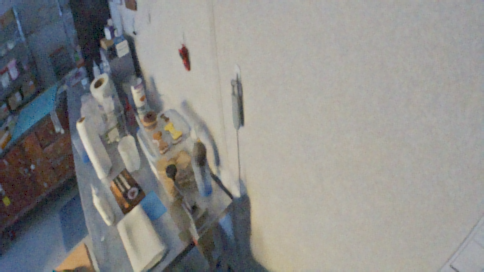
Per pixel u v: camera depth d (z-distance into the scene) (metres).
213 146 0.888
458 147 0.234
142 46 1.145
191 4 0.623
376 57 0.302
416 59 0.252
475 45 0.172
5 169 1.286
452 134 0.237
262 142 0.624
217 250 1.105
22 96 2.768
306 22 0.376
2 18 1.978
